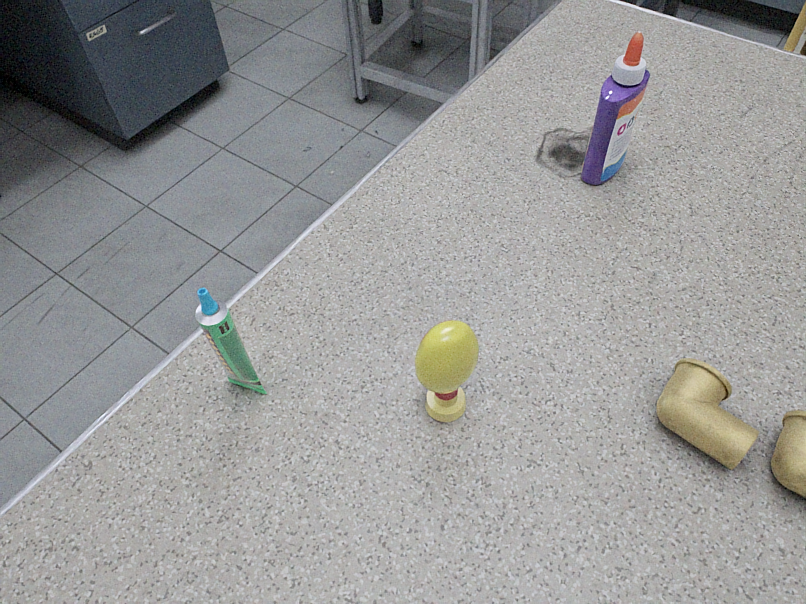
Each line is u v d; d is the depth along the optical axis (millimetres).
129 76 1773
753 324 543
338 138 1961
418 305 567
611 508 454
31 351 1527
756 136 687
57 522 462
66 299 1618
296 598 426
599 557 434
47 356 1516
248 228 1745
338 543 446
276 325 560
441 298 571
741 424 454
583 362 527
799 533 439
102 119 1867
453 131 710
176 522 459
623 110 579
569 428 492
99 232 1756
